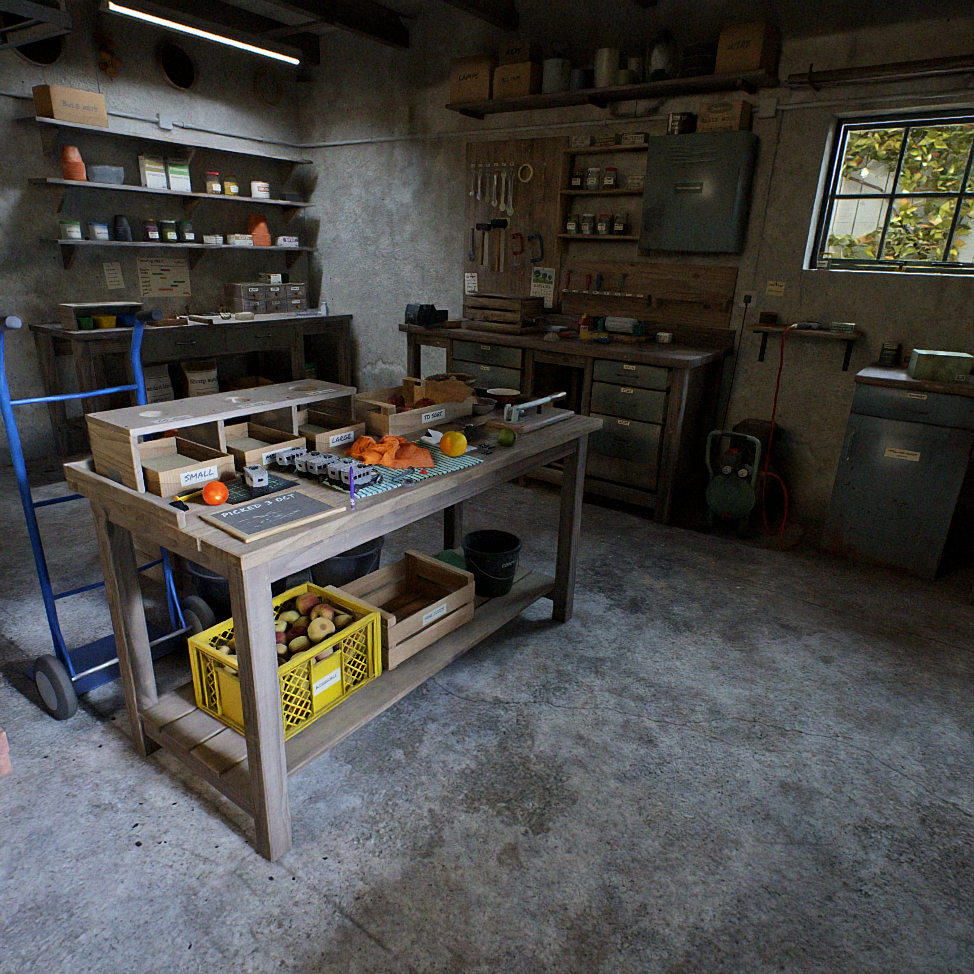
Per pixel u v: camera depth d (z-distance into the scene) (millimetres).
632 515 3678
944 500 2906
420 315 3999
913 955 1402
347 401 1975
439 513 3605
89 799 1706
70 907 1434
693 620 2642
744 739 2001
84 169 3949
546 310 4322
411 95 4541
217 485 1442
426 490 1631
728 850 1627
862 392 2982
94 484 1512
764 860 1604
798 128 3292
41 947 1354
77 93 3775
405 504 1579
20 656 2267
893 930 1451
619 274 3985
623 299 4011
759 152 3416
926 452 2898
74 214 4106
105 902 1447
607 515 3664
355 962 1344
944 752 1983
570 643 2455
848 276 3328
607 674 2283
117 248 4344
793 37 3211
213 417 1609
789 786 1831
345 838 1619
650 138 3481
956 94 2909
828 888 1540
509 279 4423
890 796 1812
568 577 2512
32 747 1871
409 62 4484
